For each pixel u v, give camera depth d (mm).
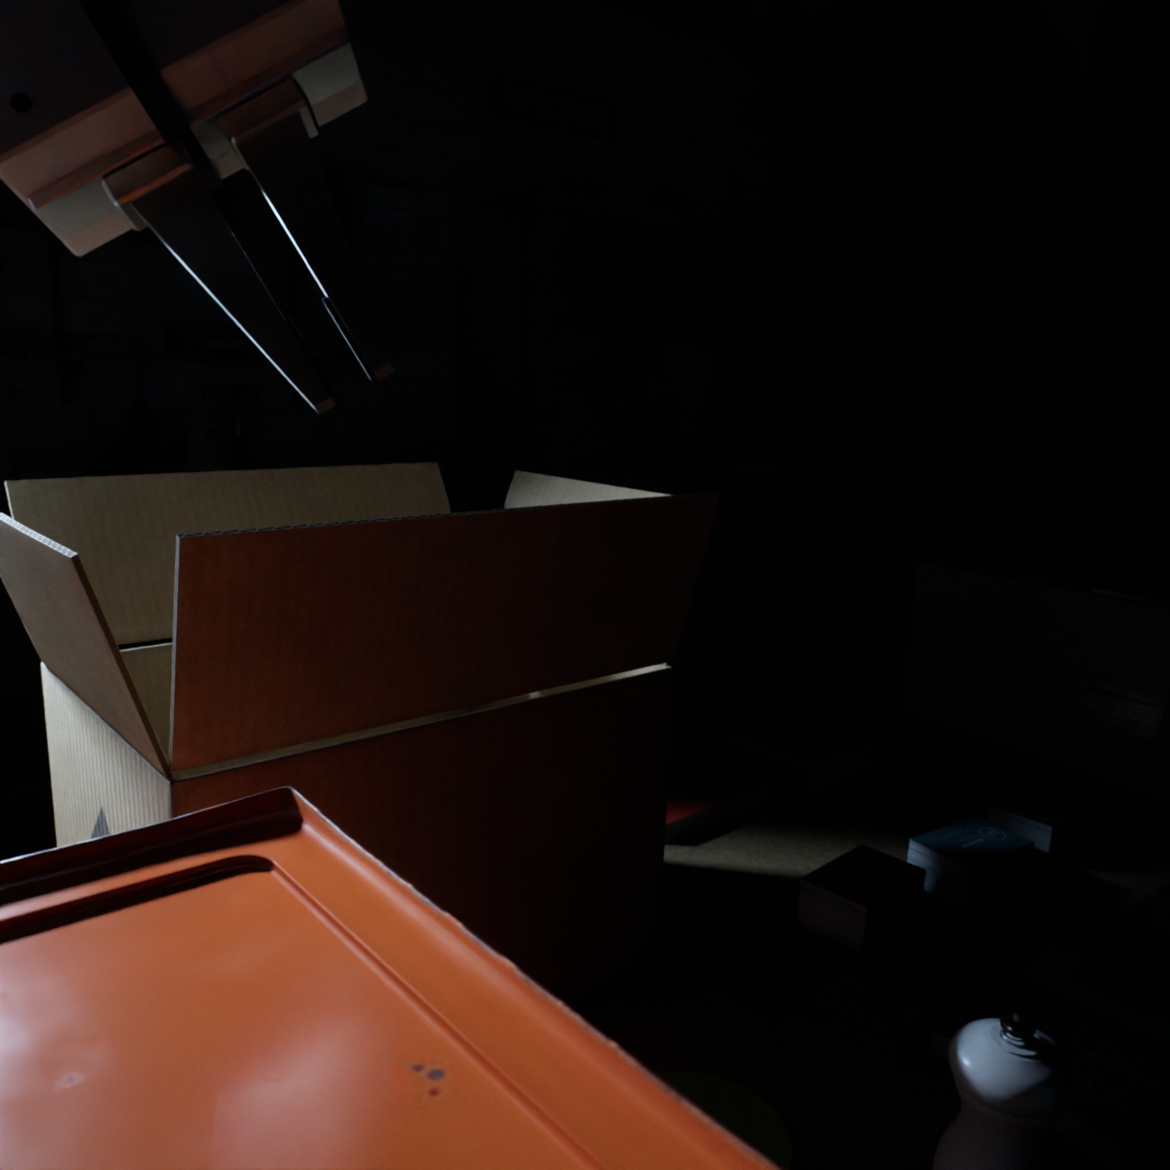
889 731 1073
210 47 332
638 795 659
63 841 640
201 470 3373
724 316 4031
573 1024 218
